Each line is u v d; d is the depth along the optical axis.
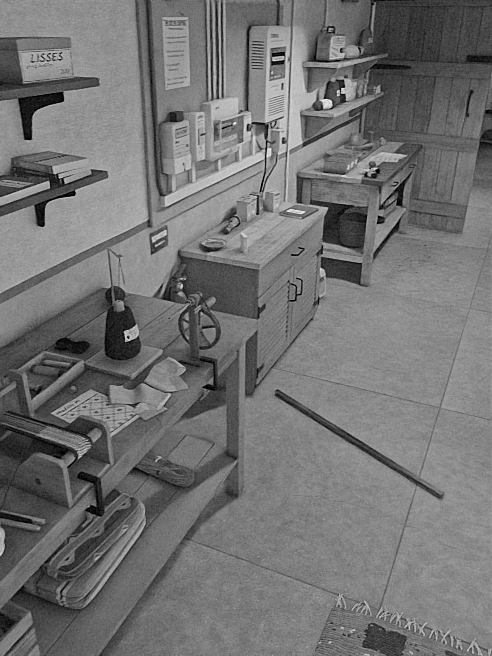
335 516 2.397
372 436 2.854
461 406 3.080
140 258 2.655
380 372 3.364
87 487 1.392
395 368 3.404
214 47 2.801
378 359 3.491
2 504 1.310
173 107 2.617
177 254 2.946
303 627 1.962
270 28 3.080
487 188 6.976
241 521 2.369
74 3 1.987
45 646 1.678
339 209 5.509
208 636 1.930
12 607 1.569
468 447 2.786
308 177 4.229
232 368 2.214
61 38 1.723
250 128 3.176
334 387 3.226
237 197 3.451
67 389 1.769
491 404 3.099
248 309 2.936
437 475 2.615
